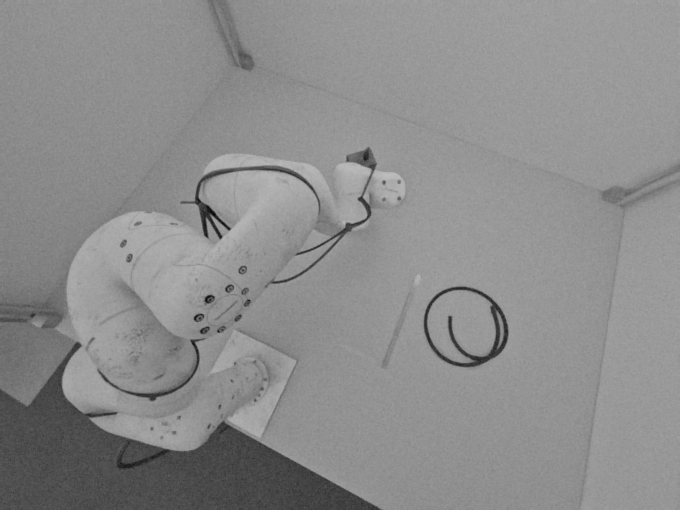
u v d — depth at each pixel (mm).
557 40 563
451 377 673
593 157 755
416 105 848
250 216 216
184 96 853
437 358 686
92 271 232
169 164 854
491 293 738
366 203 460
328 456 620
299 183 247
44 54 531
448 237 787
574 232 796
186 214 802
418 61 723
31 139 564
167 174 843
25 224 613
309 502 1194
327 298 730
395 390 663
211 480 1215
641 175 743
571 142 744
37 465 1226
